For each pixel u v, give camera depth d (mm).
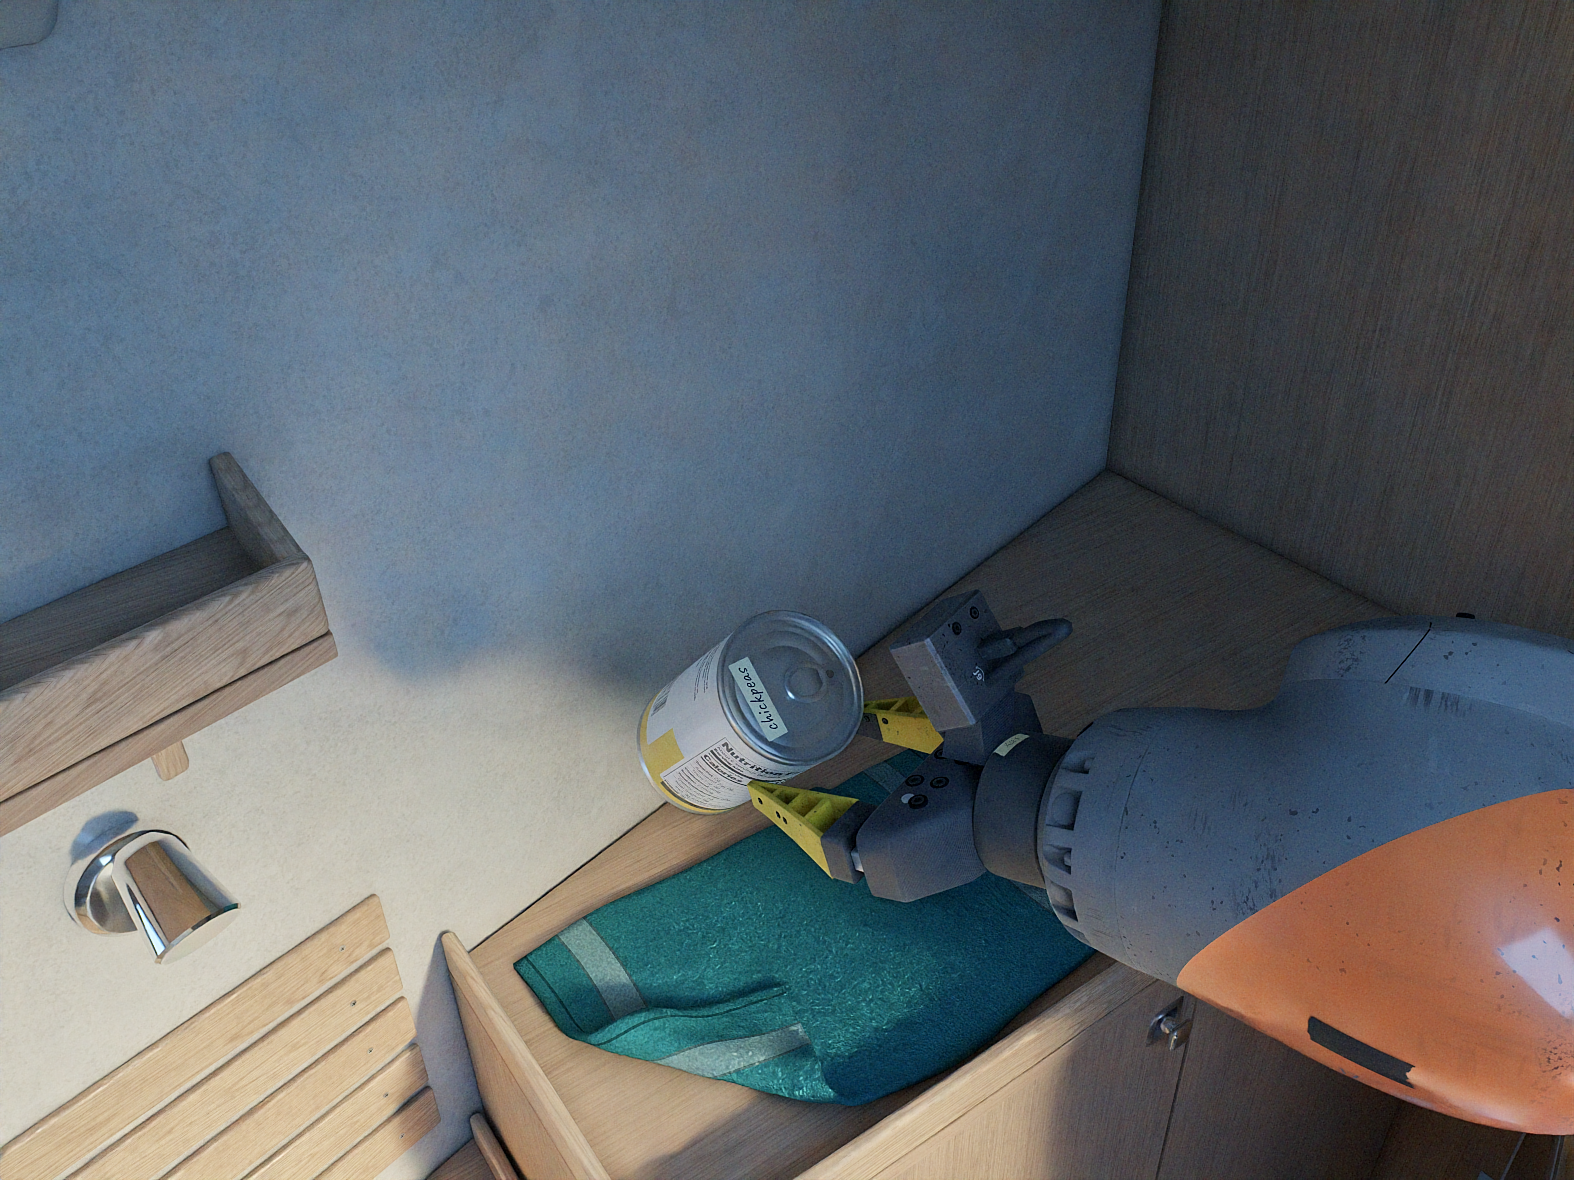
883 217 1133
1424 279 1251
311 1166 971
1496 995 366
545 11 791
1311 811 405
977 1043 943
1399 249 1262
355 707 863
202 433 713
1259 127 1344
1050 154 1318
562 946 1030
